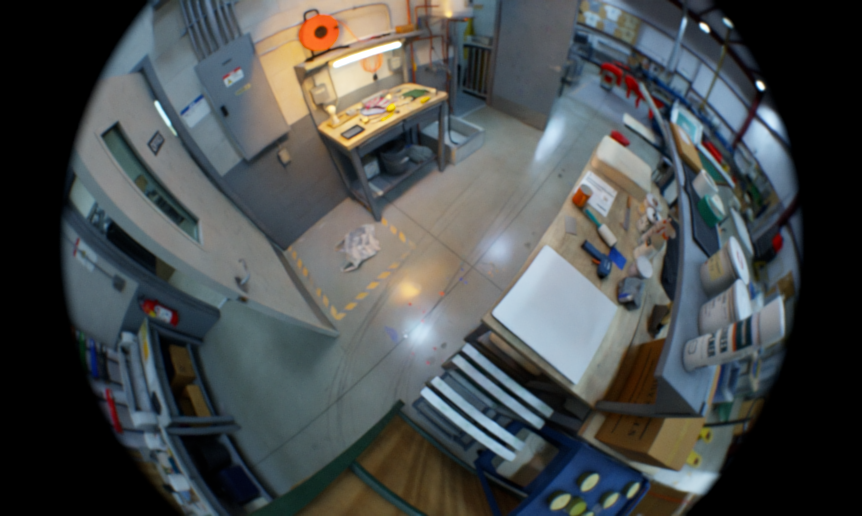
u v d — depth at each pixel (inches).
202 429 24.24
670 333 9.38
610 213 36.35
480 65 109.44
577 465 16.73
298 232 76.50
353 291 67.08
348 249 69.81
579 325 25.54
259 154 47.74
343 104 58.77
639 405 12.79
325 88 48.65
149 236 10.07
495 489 28.95
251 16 20.29
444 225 78.33
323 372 54.13
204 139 31.66
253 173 49.43
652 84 85.38
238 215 48.53
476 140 92.86
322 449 41.35
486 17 94.46
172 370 31.45
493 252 72.39
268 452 37.28
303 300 54.08
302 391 50.57
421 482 20.39
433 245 74.47
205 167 35.48
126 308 19.86
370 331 60.76
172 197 18.19
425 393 29.57
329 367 55.00
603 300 26.92
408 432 36.52
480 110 120.57
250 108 35.35
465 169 92.59
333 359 56.29
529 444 33.82
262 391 48.83
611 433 16.18
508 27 74.06
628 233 33.85
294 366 54.40
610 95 163.56
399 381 53.48
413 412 48.93
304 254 74.28
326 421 46.39
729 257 6.81
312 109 49.97
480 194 85.15
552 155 98.23
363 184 61.98
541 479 30.94
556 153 99.23
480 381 30.16
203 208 27.66
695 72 101.65
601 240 33.35
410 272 69.89
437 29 59.48
